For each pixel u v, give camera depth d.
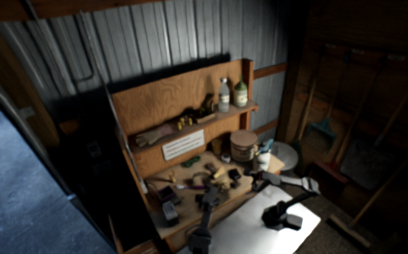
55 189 2.606
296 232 1.264
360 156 1.611
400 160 1.412
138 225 1.634
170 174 1.519
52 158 1.115
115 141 1.497
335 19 1.467
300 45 1.842
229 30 1.540
